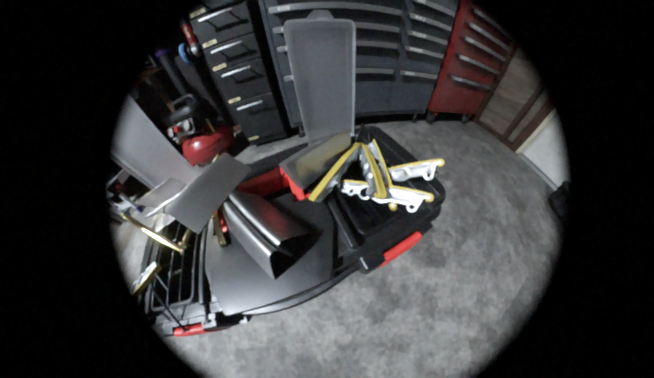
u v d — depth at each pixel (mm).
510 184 522
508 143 774
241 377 163
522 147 659
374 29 413
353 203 205
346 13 348
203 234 138
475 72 577
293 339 248
